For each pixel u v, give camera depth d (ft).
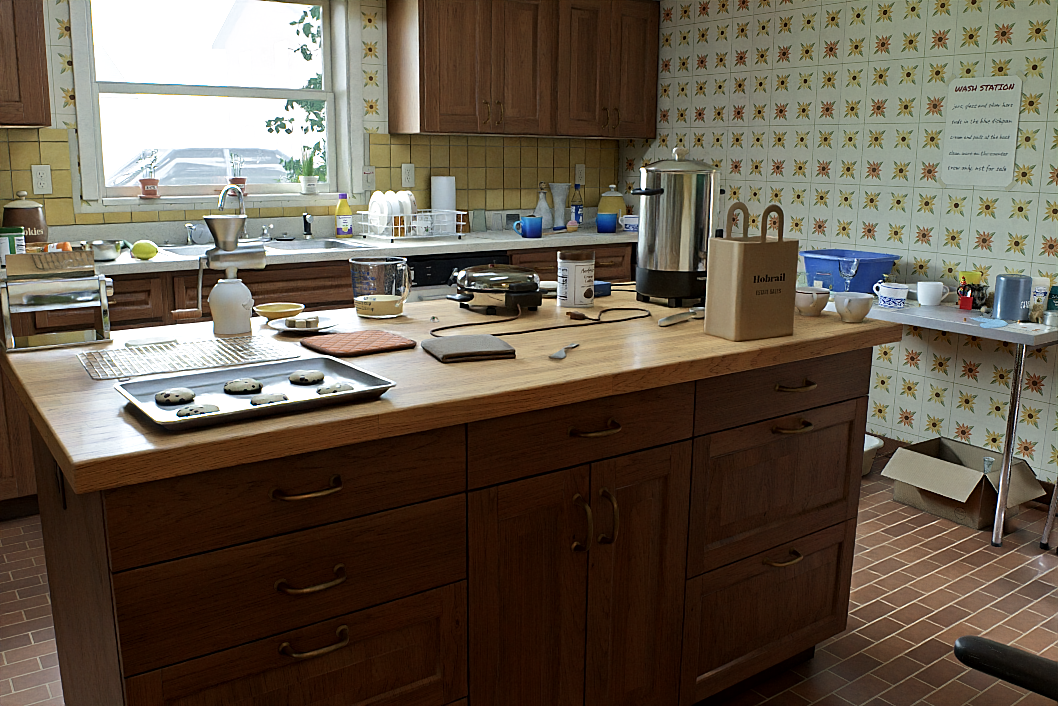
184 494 4.105
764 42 14.175
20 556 9.590
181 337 6.203
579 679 5.821
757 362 6.056
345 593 4.692
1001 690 7.291
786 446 6.704
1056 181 10.843
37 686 7.210
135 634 4.077
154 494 4.024
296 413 4.392
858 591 9.043
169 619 4.160
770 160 14.358
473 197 15.517
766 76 14.224
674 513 6.076
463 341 5.801
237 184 13.081
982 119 11.492
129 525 3.981
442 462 4.908
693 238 7.509
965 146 11.722
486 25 13.882
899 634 8.202
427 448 4.836
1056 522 10.778
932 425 12.581
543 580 5.497
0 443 10.135
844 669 7.631
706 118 15.347
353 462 4.589
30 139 11.454
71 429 4.085
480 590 5.215
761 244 6.174
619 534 5.832
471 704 5.324
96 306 6.127
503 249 13.581
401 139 14.540
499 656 5.421
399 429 4.524
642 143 16.683
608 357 5.704
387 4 13.974
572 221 15.511
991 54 11.300
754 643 6.900
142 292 10.794
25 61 10.366
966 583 9.204
